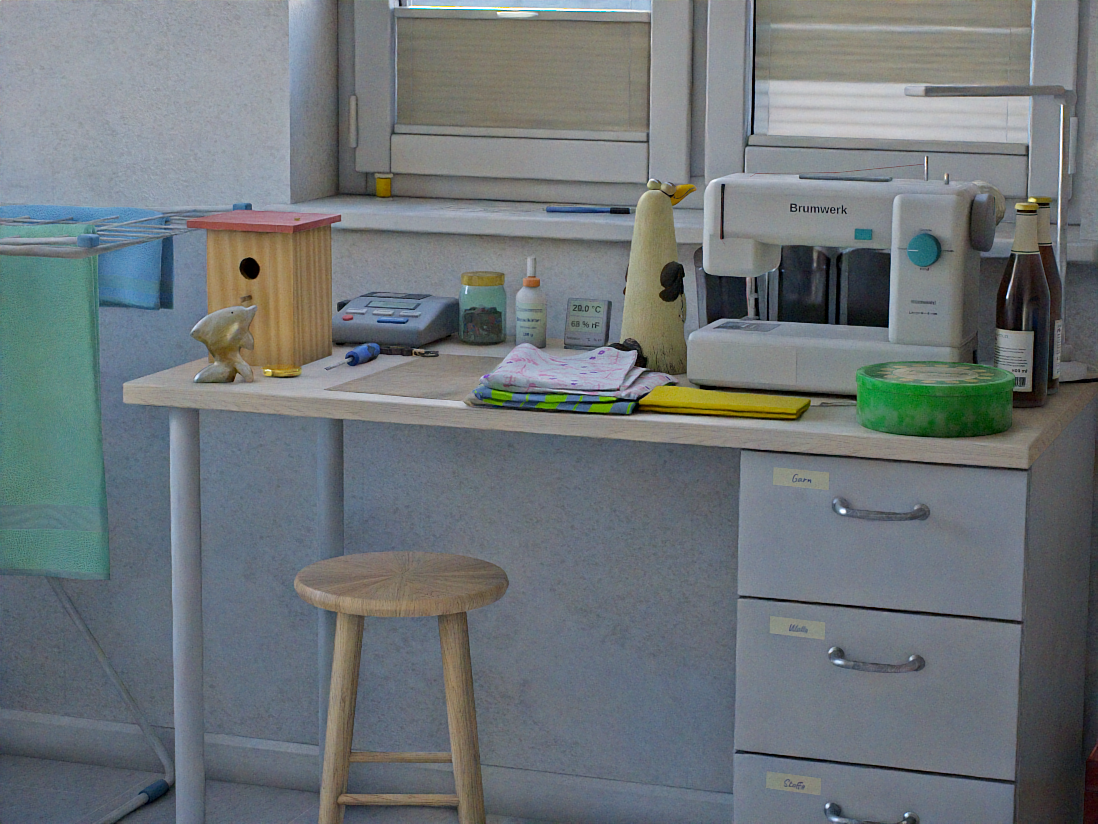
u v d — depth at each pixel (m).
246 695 4.262
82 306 3.728
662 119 4.036
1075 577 3.608
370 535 4.143
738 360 3.488
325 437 4.030
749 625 3.327
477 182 4.176
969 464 3.179
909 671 3.238
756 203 3.462
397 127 4.188
